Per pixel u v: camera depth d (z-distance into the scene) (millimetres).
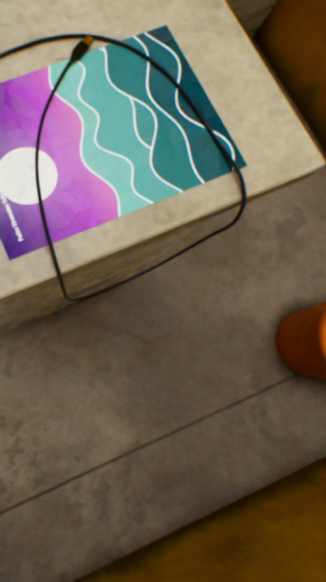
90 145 441
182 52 471
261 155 443
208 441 1183
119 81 460
